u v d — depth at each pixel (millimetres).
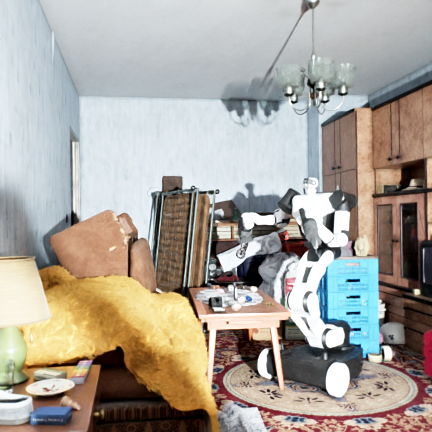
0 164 2297
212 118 6194
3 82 2374
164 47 4315
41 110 3390
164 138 6101
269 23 3817
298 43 4264
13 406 1277
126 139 6030
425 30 4008
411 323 4104
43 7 3473
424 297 3991
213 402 1936
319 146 6012
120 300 2038
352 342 3872
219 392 3164
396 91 5462
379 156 4995
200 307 3376
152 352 1945
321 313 4051
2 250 2310
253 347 4255
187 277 4783
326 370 3053
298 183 6366
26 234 2845
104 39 4103
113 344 1838
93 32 3947
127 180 6031
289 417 2751
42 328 1887
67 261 2978
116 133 6012
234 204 6168
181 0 3394
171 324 2692
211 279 5410
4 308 1532
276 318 3163
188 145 6147
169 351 1976
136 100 6049
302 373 3163
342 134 5416
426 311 3892
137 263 3023
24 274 1587
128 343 1843
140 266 3036
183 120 6138
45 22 3608
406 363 3728
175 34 4016
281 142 6332
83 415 1339
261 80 5392
